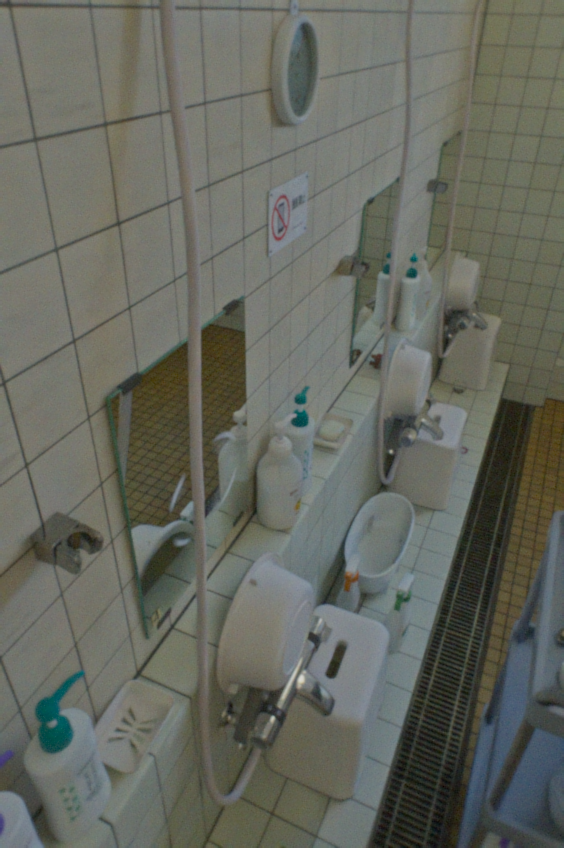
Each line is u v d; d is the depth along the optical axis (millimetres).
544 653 925
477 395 2719
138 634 966
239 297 1000
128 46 626
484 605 2001
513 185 2570
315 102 1087
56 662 778
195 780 1087
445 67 1941
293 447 1283
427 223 2294
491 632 1914
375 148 1476
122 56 622
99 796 805
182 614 1096
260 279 1059
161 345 821
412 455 2028
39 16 520
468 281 2467
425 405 1962
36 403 631
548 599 1011
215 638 1056
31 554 682
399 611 1523
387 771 1370
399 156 1695
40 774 700
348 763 1257
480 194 2640
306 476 1341
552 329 2804
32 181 557
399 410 1843
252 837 1251
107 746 891
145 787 887
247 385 1119
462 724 1670
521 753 950
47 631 745
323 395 1588
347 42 1154
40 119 548
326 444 1503
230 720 1139
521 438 2800
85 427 715
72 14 552
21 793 779
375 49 1305
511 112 2440
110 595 859
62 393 664
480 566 2159
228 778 1284
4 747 724
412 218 2037
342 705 1230
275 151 990
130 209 693
